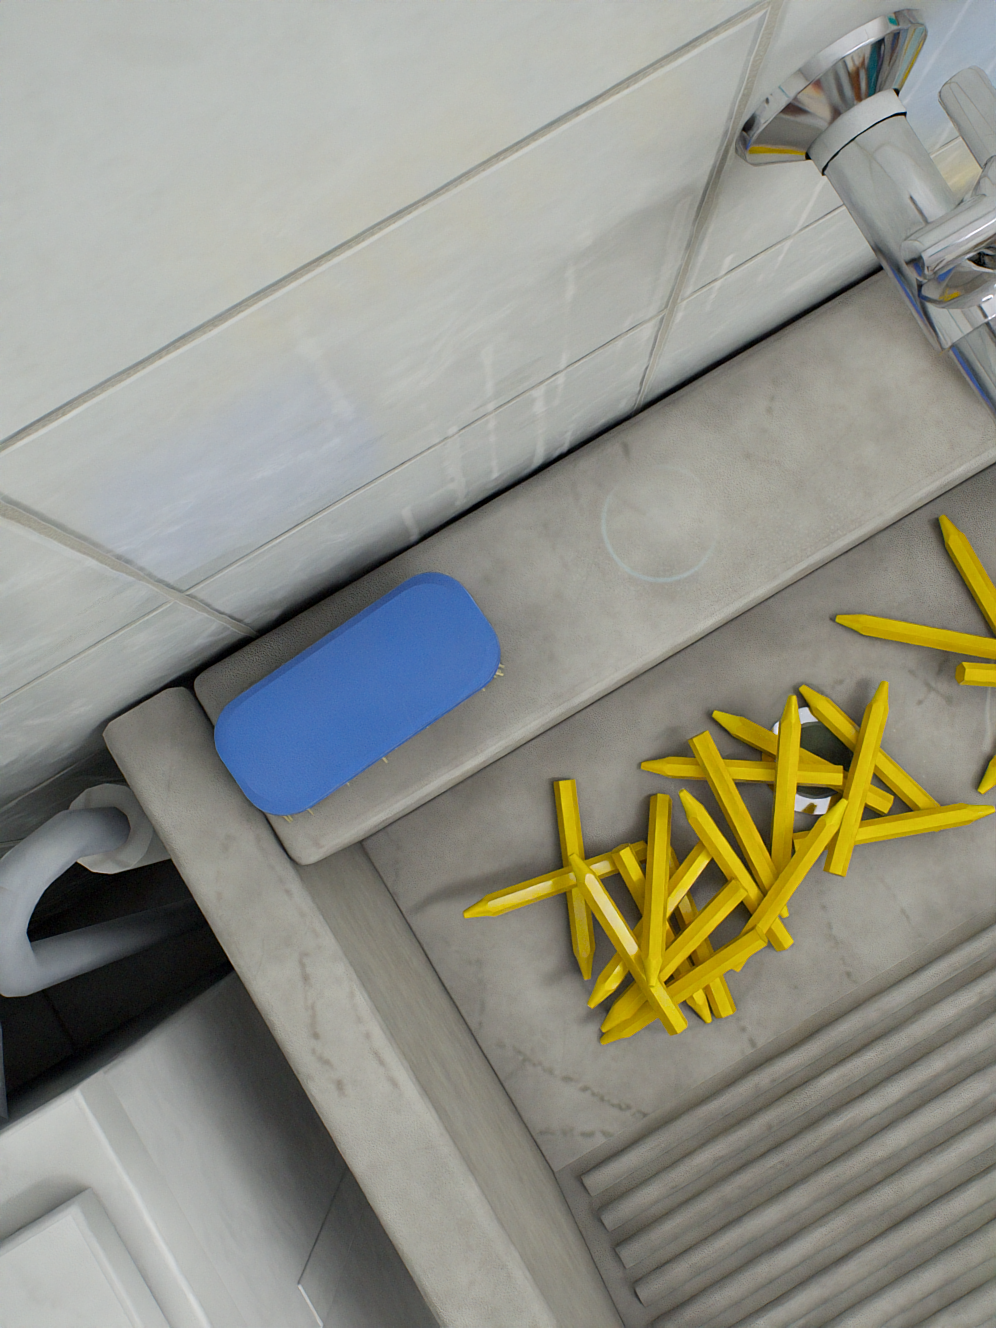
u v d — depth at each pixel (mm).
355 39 219
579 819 855
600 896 803
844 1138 797
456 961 856
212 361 308
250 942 609
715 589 619
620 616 618
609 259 401
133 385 296
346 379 370
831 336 627
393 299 335
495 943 856
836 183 364
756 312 585
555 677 617
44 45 180
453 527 623
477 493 613
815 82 343
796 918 857
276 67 214
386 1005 639
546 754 864
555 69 268
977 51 412
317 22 209
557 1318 606
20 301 237
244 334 304
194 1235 590
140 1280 549
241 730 573
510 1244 606
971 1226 741
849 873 859
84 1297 530
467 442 513
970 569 859
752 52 316
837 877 859
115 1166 560
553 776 863
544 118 286
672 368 596
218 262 265
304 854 612
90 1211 542
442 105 256
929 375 626
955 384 625
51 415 287
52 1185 558
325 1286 705
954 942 851
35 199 211
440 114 259
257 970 608
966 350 357
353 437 425
